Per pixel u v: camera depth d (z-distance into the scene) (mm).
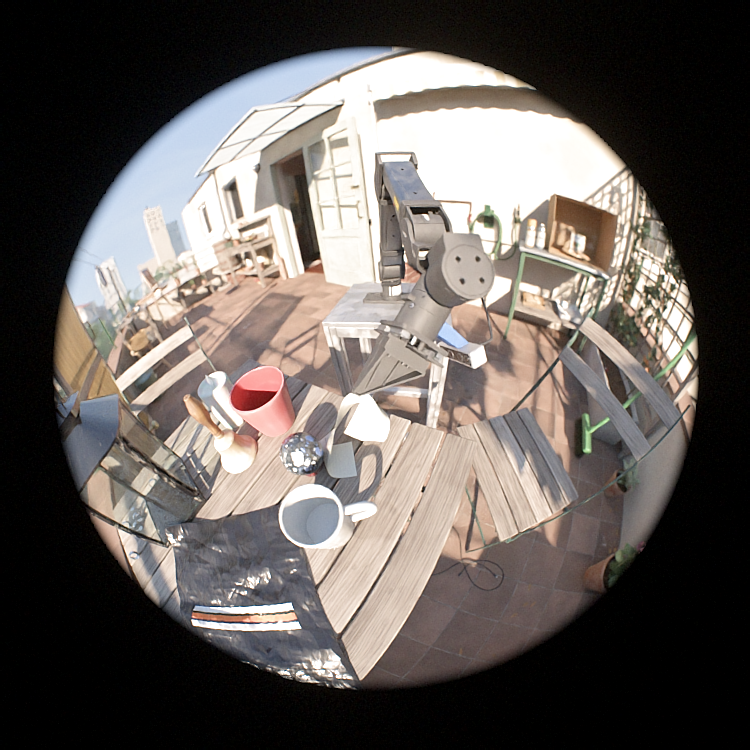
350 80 973
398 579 190
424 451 328
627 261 895
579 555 472
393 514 259
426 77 679
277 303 2765
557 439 965
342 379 807
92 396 475
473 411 1212
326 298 2648
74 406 94
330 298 2631
